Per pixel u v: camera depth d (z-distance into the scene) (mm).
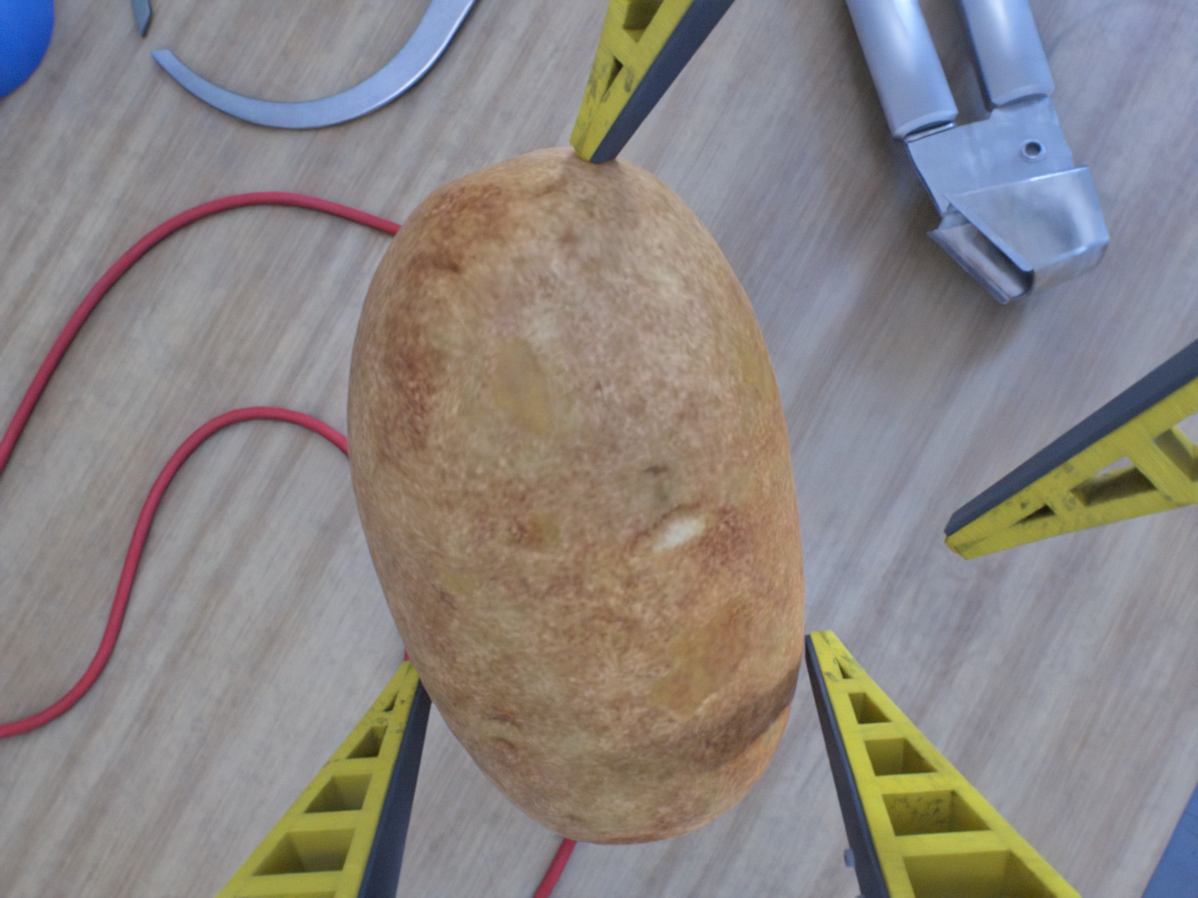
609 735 151
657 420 133
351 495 333
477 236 130
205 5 358
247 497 336
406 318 132
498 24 348
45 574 339
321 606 330
